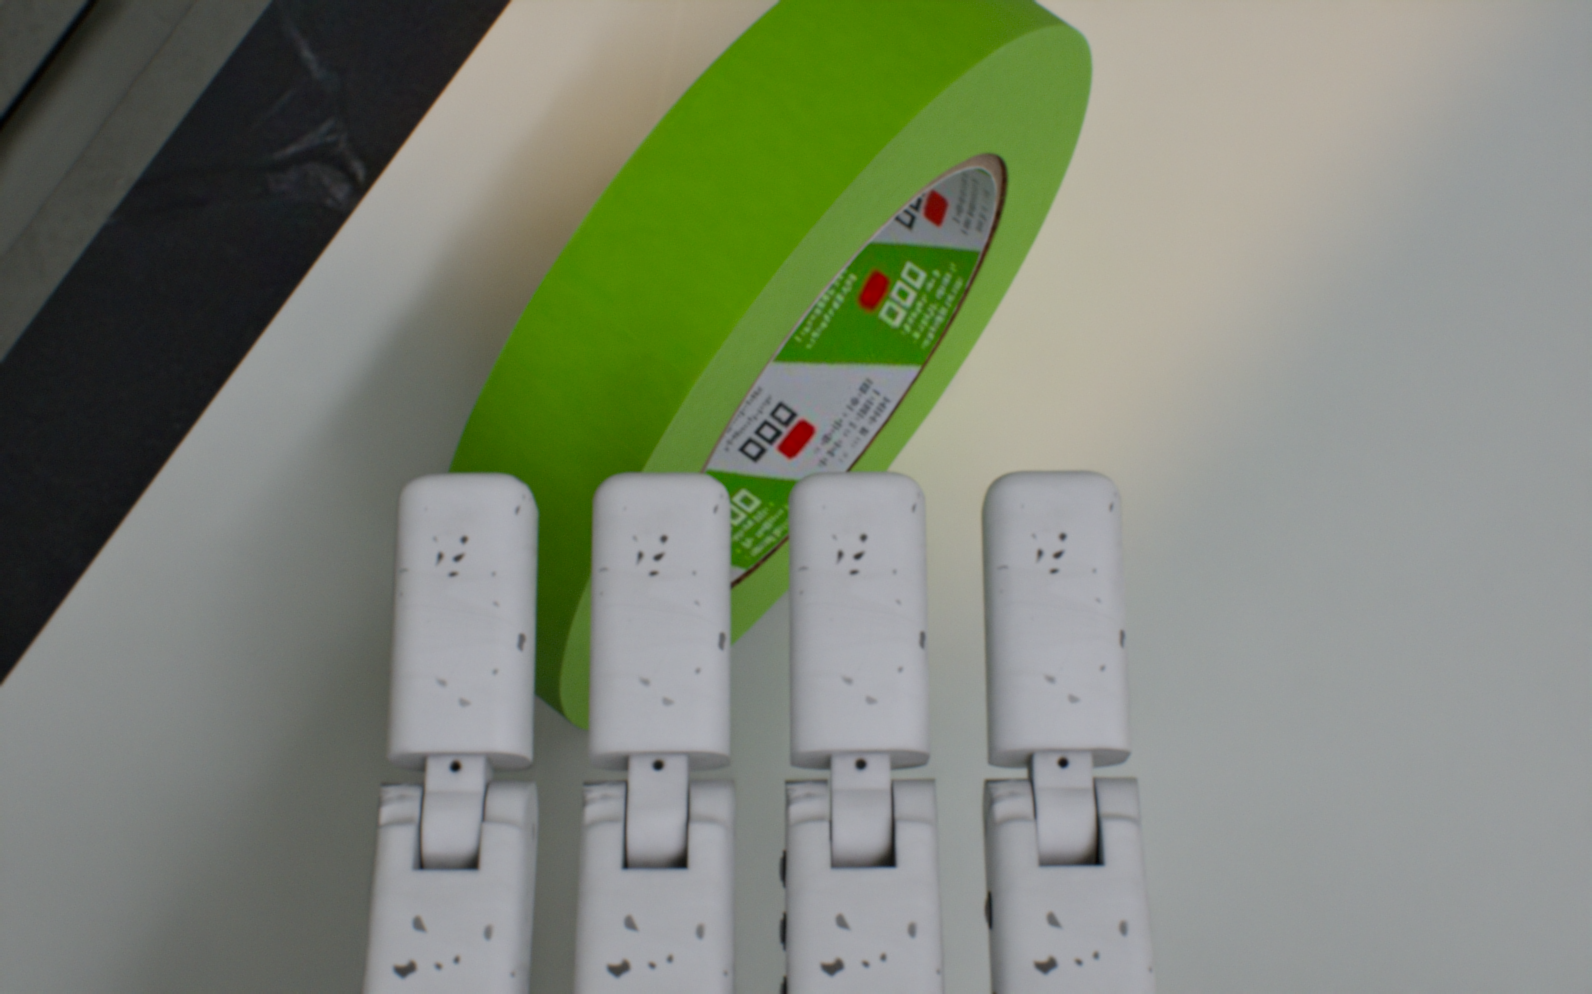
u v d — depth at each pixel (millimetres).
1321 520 414
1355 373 418
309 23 460
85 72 1121
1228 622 414
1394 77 425
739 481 401
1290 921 404
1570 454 410
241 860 434
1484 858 401
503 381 317
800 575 251
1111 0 436
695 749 245
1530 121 420
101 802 440
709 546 251
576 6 451
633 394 311
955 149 341
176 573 445
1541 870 399
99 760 441
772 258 308
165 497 448
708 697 247
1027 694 247
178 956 432
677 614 249
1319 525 414
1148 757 412
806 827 242
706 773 423
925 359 402
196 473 447
